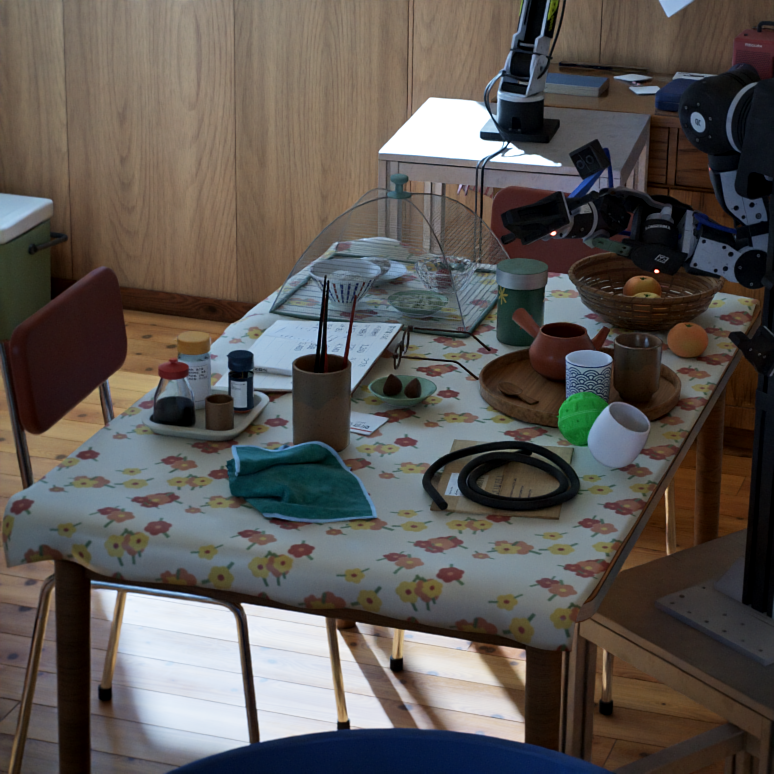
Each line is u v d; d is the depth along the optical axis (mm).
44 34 5543
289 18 5344
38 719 3750
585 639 3219
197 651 3994
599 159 3085
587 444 3066
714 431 3750
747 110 2952
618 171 4296
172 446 3079
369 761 2211
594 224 3029
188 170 5548
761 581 3126
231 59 5421
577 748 3263
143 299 5691
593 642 3172
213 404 3093
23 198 5580
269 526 2839
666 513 4102
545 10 4494
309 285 3591
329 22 5318
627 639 3112
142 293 5686
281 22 5353
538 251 4012
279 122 5437
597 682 3930
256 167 5493
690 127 3033
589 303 3582
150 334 5547
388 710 3815
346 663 3968
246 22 5379
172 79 5482
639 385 3248
